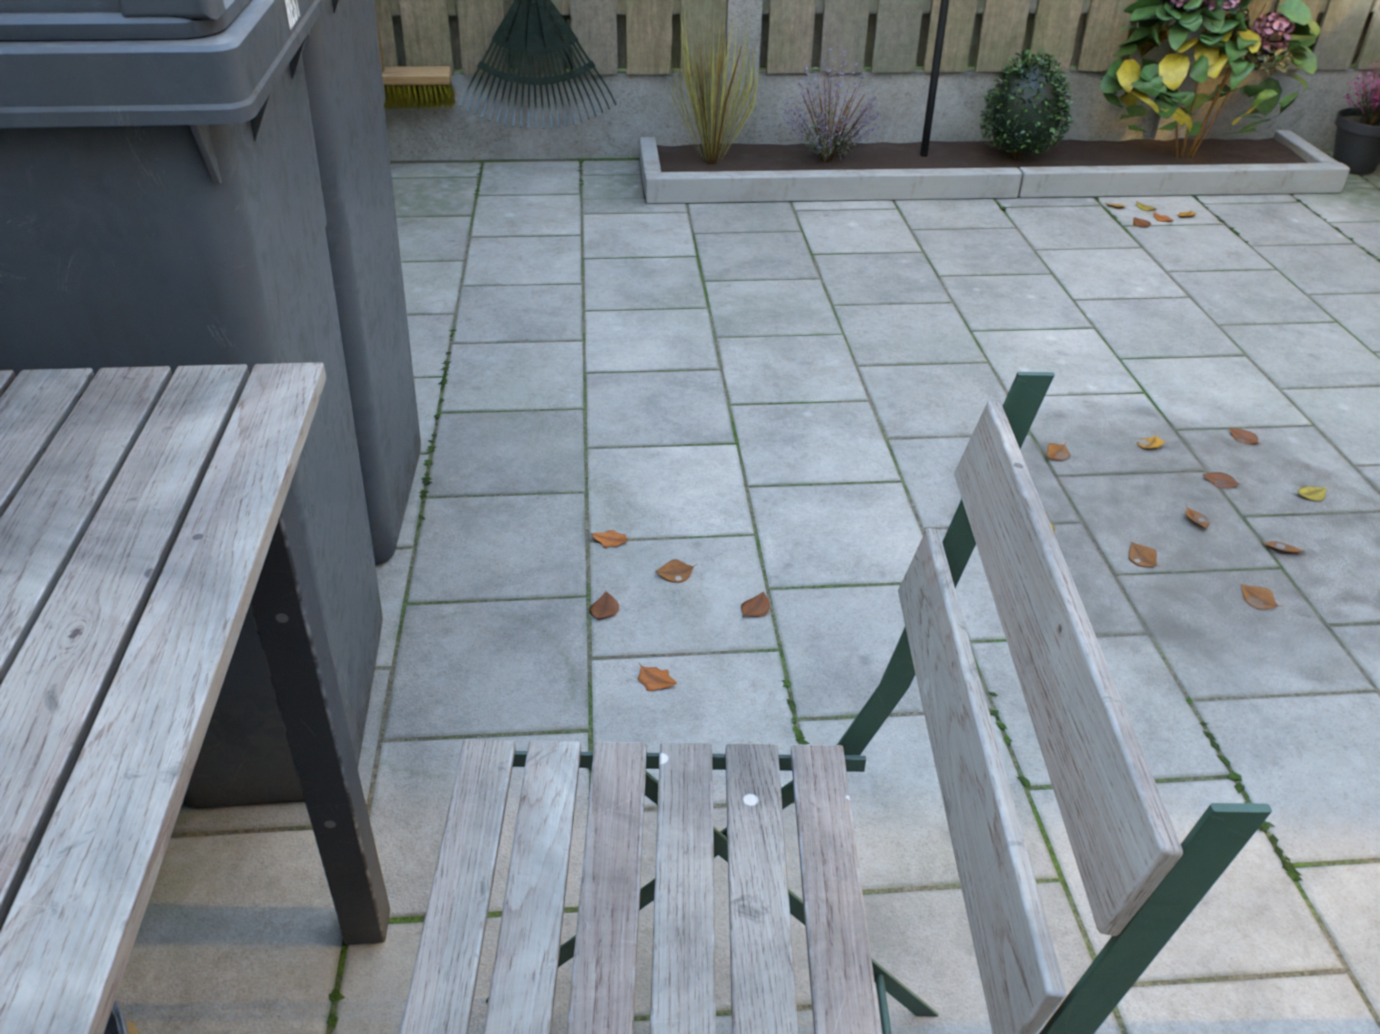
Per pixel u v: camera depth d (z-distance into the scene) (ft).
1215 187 11.267
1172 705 5.742
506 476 7.248
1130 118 12.135
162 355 3.747
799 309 9.186
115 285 3.587
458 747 5.447
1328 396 8.222
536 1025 2.743
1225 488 7.275
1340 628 6.225
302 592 3.536
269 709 4.775
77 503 2.845
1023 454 7.551
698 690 5.772
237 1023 4.331
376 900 4.457
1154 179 11.166
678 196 10.875
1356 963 4.611
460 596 6.320
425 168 11.570
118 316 3.650
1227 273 9.871
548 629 6.117
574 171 11.567
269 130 3.893
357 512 5.400
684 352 8.584
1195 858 1.786
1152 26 11.134
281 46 3.628
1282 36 11.002
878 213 10.819
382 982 4.477
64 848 2.028
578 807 5.174
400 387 6.671
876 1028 2.751
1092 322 9.098
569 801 3.281
